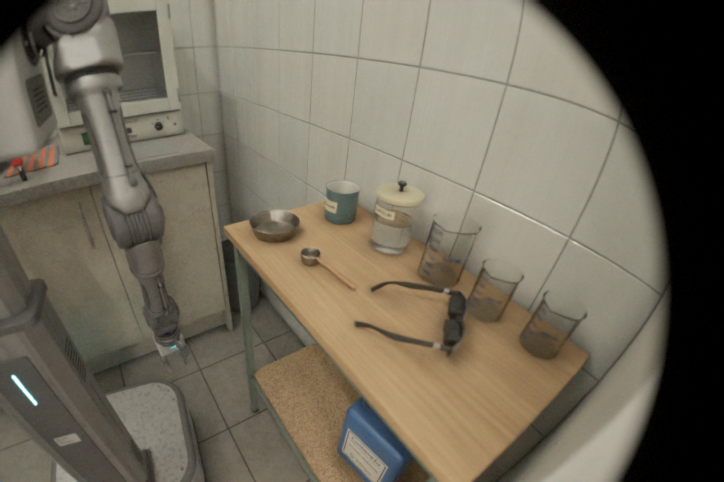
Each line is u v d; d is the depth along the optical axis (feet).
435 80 2.036
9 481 3.459
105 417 2.184
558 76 1.416
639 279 1.389
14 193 2.777
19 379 1.614
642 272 1.362
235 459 3.921
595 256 1.564
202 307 4.955
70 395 1.844
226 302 5.155
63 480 2.821
